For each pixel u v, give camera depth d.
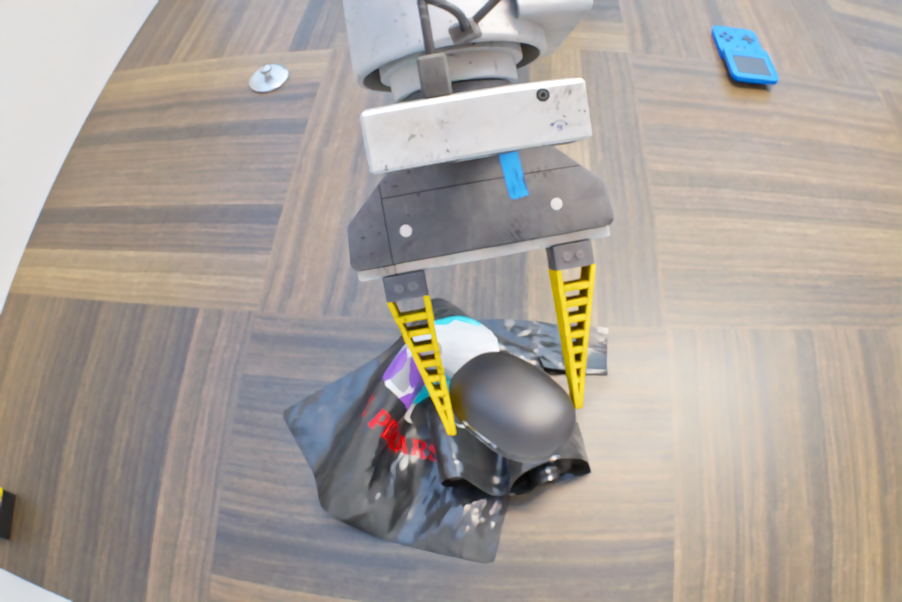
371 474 0.579
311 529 0.596
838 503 0.569
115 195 0.843
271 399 0.672
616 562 0.565
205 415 0.663
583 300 0.310
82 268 0.777
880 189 0.789
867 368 0.649
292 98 0.919
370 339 0.707
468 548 0.576
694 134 0.847
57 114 0.859
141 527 0.591
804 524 0.563
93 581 0.552
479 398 0.310
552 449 0.299
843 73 0.924
